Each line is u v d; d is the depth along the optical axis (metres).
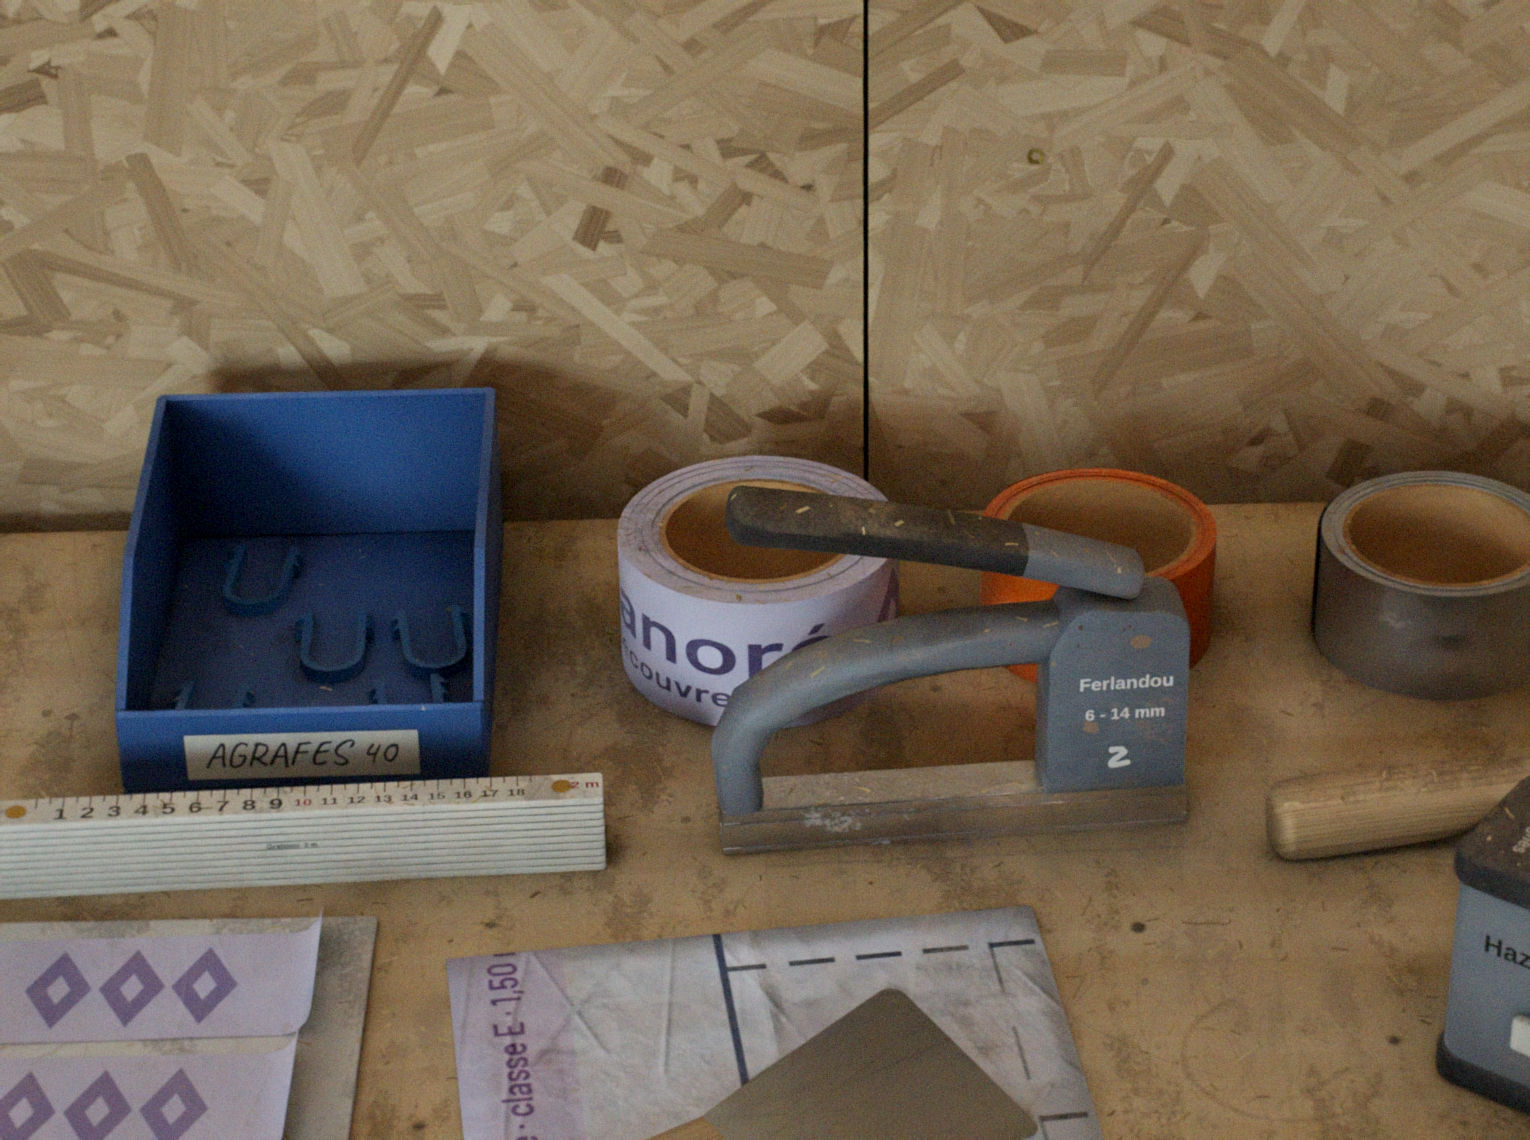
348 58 1.646
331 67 1.648
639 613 1.598
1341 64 1.661
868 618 1.593
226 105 1.655
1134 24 1.649
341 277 1.699
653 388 1.732
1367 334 1.729
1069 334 1.725
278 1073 1.408
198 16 1.634
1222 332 1.727
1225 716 1.601
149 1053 1.421
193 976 1.458
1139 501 1.662
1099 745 1.511
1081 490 1.664
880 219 1.693
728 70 1.654
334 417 1.686
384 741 1.546
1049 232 1.698
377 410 1.685
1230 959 1.466
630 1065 1.417
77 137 1.661
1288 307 1.721
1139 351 1.730
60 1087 1.405
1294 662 1.634
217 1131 1.384
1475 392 1.746
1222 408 1.747
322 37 1.641
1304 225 1.700
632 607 1.602
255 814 1.492
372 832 1.500
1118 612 1.480
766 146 1.673
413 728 1.544
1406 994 1.448
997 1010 1.441
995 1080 1.407
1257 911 1.491
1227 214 1.696
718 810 1.536
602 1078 1.411
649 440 1.746
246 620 1.660
